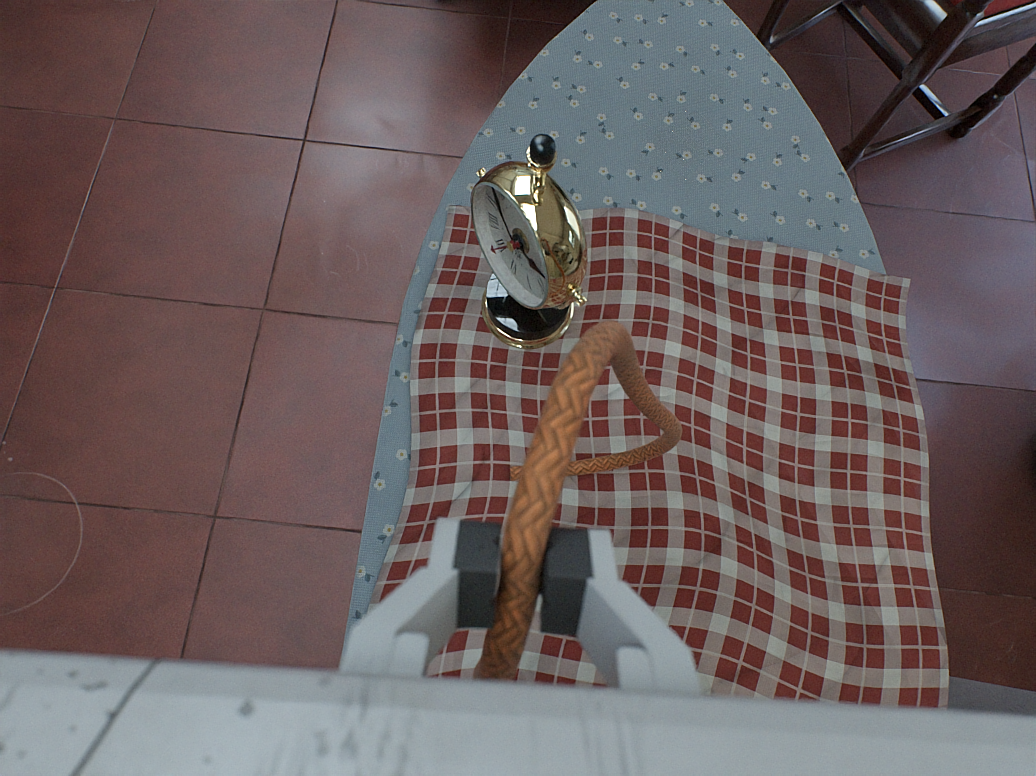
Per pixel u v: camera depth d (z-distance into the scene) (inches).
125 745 3.25
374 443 50.82
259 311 53.68
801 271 18.56
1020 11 44.10
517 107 19.93
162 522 48.16
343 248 55.86
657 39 21.05
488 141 19.49
